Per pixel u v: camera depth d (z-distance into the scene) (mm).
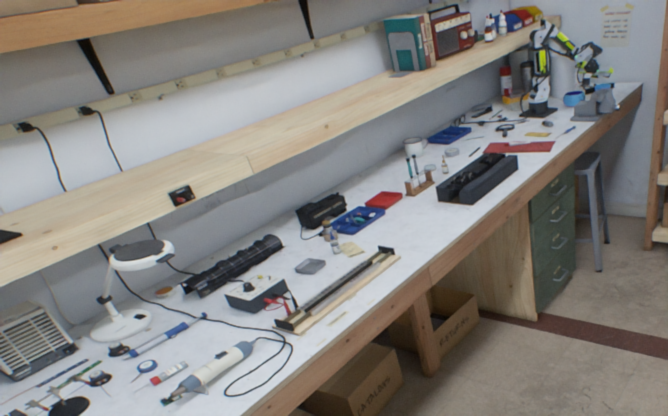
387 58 2559
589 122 2733
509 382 2490
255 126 1975
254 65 1982
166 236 1868
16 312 1483
